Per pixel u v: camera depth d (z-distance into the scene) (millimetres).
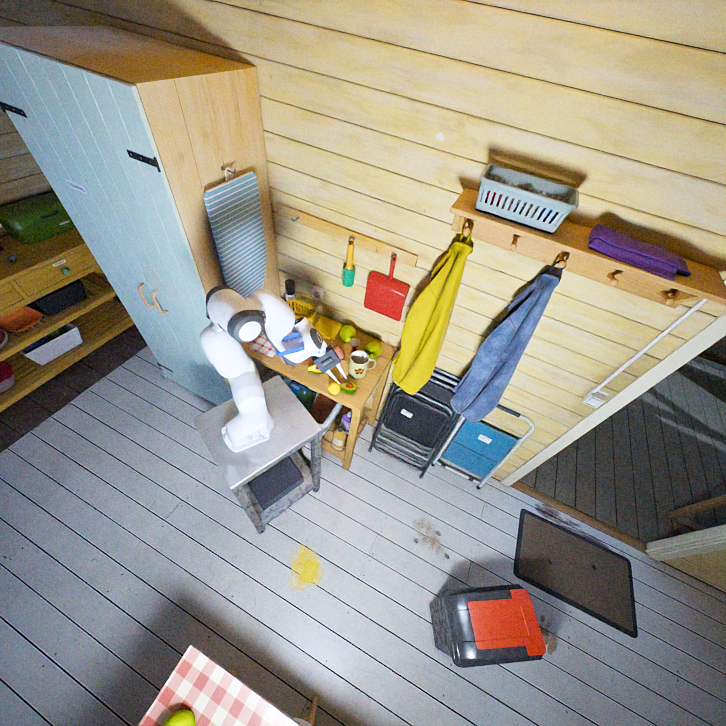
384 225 1407
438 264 1339
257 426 1358
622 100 861
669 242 1014
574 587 1980
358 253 1567
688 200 931
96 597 1678
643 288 1113
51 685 1468
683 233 985
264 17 1089
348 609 1780
